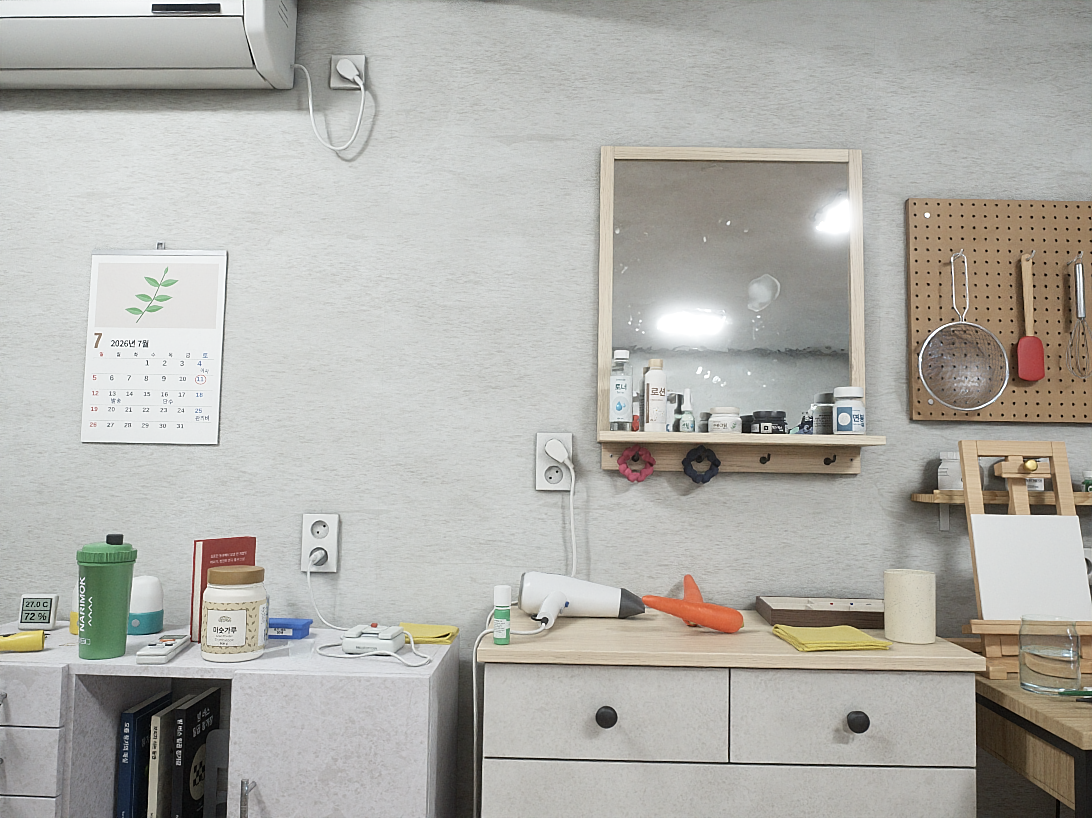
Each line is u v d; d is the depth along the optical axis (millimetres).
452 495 1763
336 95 1838
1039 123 1801
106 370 1793
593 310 1788
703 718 1311
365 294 1801
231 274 1811
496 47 1839
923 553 1734
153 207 1826
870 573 1733
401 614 1746
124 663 1367
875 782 1298
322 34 1850
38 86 1836
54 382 1800
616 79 1828
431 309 1796
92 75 1761
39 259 1822
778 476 1753
